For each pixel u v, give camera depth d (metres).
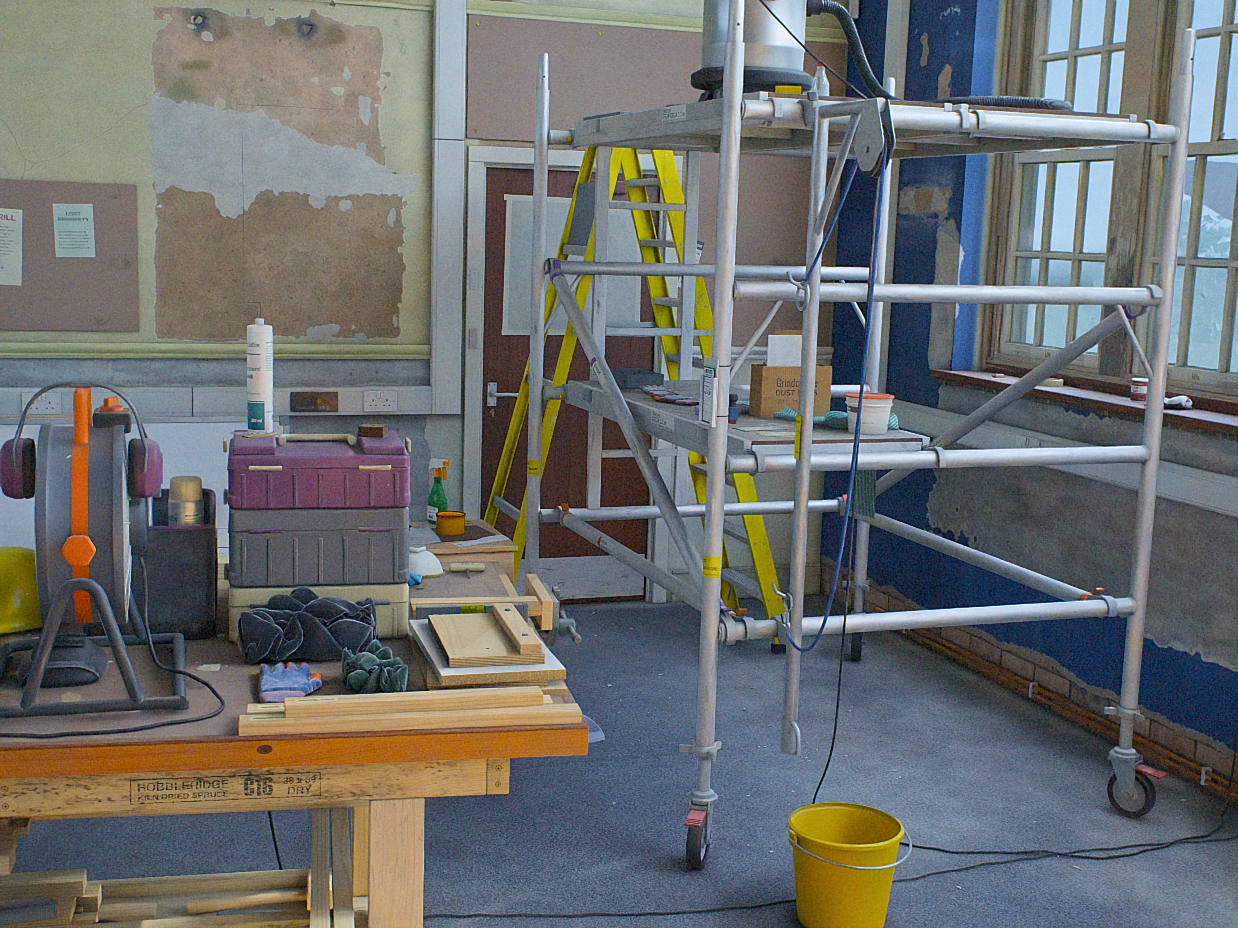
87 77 6.108
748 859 4.370
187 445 4.697
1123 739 4.776
